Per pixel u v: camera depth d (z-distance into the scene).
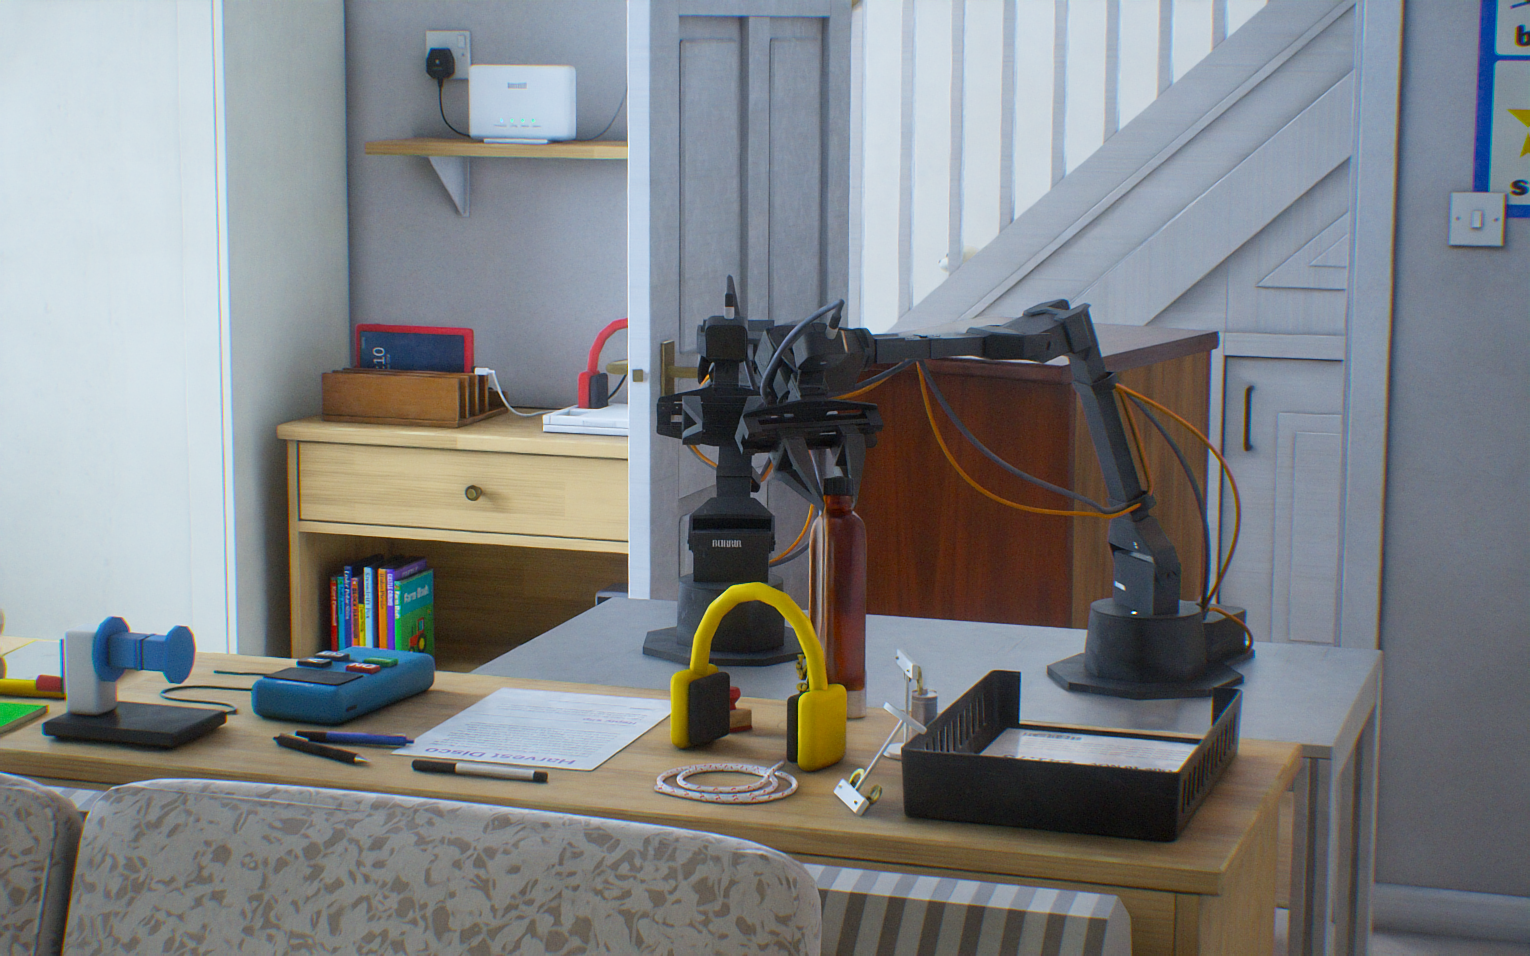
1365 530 4.822
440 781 2.755
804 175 4.831
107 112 4.980
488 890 2.368
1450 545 4.793
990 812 2.607
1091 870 2.517
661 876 2.340
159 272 4.992
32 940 2.534
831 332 2.913
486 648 5.322
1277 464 6.292
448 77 5.242
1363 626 4.846
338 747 2.882
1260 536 6.334
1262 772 2.799
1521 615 4.772
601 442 4.825
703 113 4.395
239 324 4.984
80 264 5.042
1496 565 4.774
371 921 2.388
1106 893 2.516
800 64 4.781
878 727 2.971
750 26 4.542
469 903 2.368
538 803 2.686
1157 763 2.805
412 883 2.389
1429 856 4.880
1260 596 6.353
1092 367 3.179
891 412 4.598
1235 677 3.251
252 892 2.434
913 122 6.467
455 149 5.061
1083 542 4.503
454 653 5.280
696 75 4.360
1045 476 4.461
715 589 3.369
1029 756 2.830
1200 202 6.253
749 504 3.443
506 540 4.923
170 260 4.982
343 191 5.326
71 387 5.084
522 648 3.430
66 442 5.103
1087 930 2.365
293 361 5.178
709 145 4.426
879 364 4.564
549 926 2.345
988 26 7.277
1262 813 2.682
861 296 6.561
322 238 5.258
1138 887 2.507
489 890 2.368
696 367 4.281
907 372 4.572
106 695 2.938
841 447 2.968
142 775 2.821
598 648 3.432
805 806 2.672
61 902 2.544
